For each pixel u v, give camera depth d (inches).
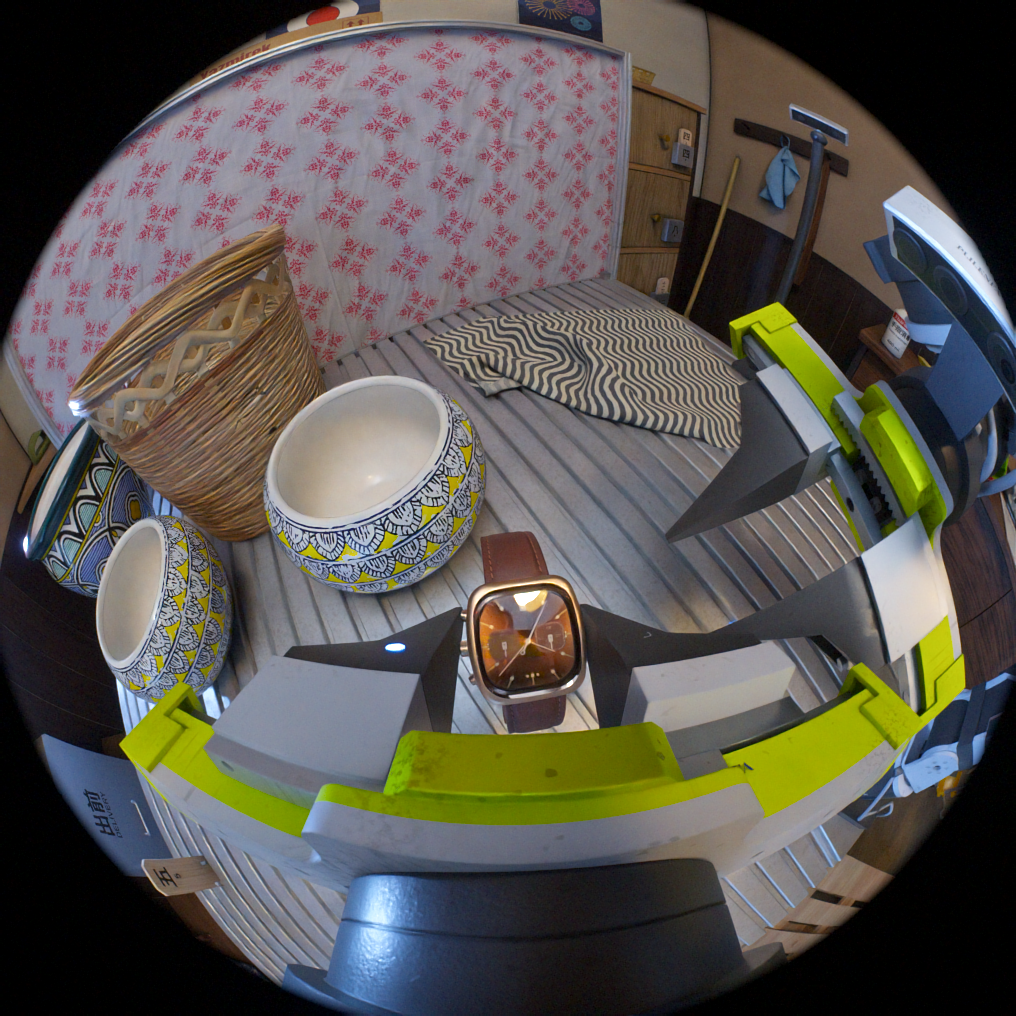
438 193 15.70
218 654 8.90
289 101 5.70
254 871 5.39
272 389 10.62
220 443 9.51
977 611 9.10
